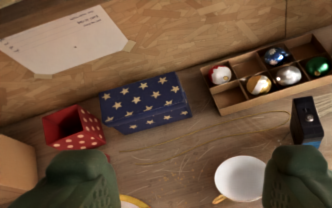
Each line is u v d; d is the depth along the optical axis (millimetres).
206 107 631
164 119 609
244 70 649
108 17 504
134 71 659
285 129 573
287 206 82
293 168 87
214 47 648
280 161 91
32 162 644
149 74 683
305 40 639
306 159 88
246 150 570
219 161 571
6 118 705
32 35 500
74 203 72
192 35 597
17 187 568
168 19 542
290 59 632
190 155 589
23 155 626
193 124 619
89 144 618
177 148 602
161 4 507
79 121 655
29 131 702
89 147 630
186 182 566
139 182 585
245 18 587
